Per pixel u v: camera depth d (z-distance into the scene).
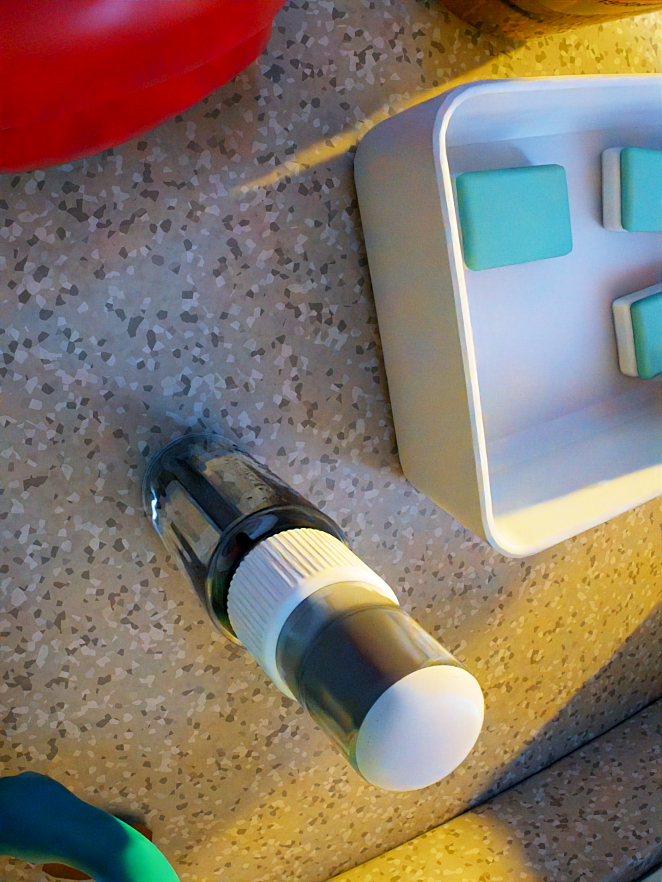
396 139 0.165
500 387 0.225
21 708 0.188
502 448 0.228
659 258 0.242
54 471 0.180
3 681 0.185
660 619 0.289
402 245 0.175
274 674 0.116
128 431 0.186
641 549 0.274
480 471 0.171
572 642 0.269
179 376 0.188
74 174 0.167
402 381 0.197
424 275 0.169
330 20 0.183
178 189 0.178
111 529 0.189
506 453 0.228
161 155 0.174
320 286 0.199
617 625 0.278
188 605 0.202
